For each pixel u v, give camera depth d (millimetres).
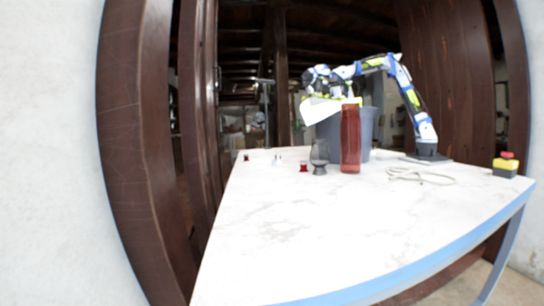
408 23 1223
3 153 70
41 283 85
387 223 252
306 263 188
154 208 255
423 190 362
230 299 140
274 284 159
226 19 2613
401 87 655
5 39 55
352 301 154
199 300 135
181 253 329
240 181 545
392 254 181
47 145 126
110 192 235
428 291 686
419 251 175
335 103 625
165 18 280
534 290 357
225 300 138
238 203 375
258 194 427
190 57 407
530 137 522
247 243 233
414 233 213
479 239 217
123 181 237
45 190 119
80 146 183
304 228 266
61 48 127
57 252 119
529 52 429
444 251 175
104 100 213
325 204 349
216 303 134
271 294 147
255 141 2853
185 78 413
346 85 697
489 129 726
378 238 218
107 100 214
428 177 453
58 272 112
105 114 216
